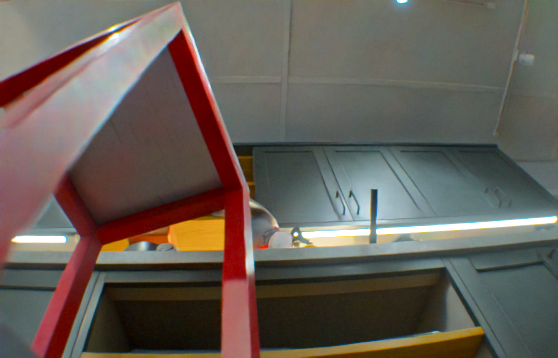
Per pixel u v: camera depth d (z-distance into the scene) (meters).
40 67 0.592
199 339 1.101
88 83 0.233
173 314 1.035
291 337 1.138
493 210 1.807
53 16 2.111
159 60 0.653
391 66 2.551
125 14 2.181
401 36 2.449
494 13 2.410
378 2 2.321
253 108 2.603
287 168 2.090
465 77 2.642
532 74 2.675
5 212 0.133
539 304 0.878
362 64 2.525
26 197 0.149
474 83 2.672
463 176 2.108
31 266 0.901
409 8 2.356
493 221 1.794
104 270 0.925
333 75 2.545
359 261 1.006
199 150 0.751
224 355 0.450
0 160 0.137
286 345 1.157
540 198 1.938
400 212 1.765
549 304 0.876
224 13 2.262
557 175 2.904
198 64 0.655
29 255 0.915
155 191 0.786
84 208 0.771
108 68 0.270
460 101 2.737
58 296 0.628
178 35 0.602
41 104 0.175
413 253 1.016
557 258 1.023
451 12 2.388
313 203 1.812
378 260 1.013
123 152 0.733
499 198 1.827
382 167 2.150
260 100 2.579
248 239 0.651
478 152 2.402
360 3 2.315
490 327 0.814
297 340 1.149
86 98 0.226
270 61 2.452
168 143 0.736
